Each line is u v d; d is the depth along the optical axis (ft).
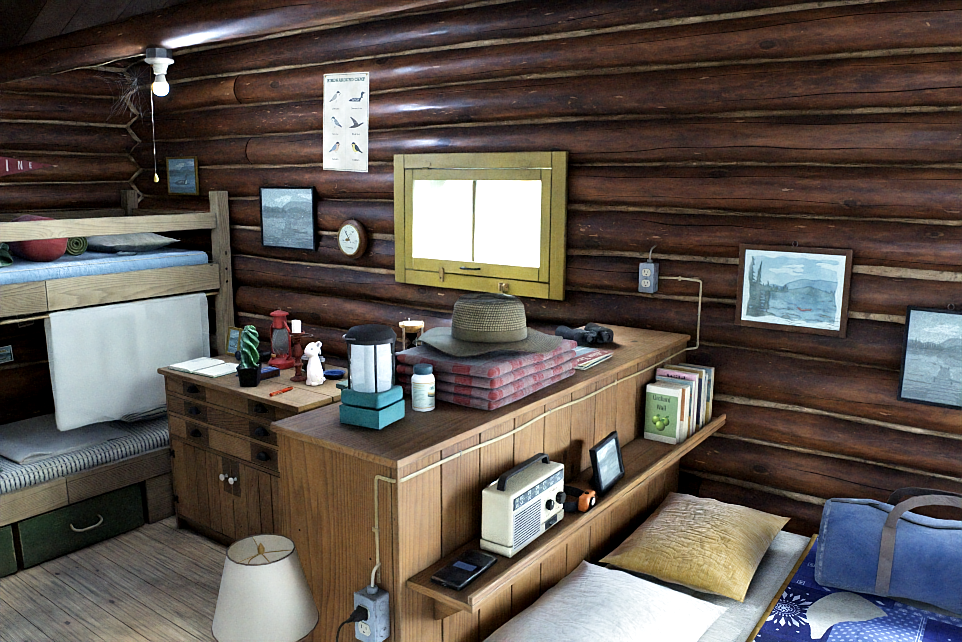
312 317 12.878
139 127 15.104
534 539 5.675
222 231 13.436
